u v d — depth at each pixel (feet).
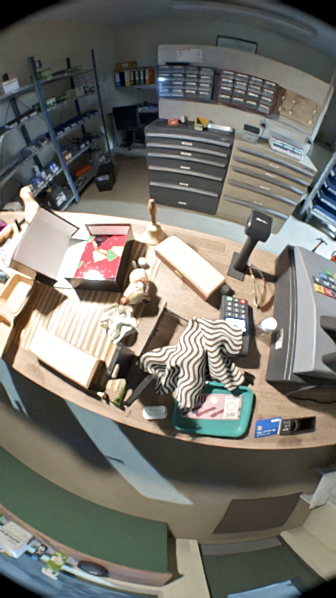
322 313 1.099
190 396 1.345
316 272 1.340
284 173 3.748
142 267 1.889
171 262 1.757
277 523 2.229
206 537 2.292
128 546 1.455
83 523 1.829
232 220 6.182
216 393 1.455
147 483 3.209
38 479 2.717
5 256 1.747
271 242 5.884
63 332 1.628
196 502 2.950
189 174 4.913
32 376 1.455
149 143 4.087
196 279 1.681
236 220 6.119
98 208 6.397
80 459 3.367
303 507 2.368
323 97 1.588
